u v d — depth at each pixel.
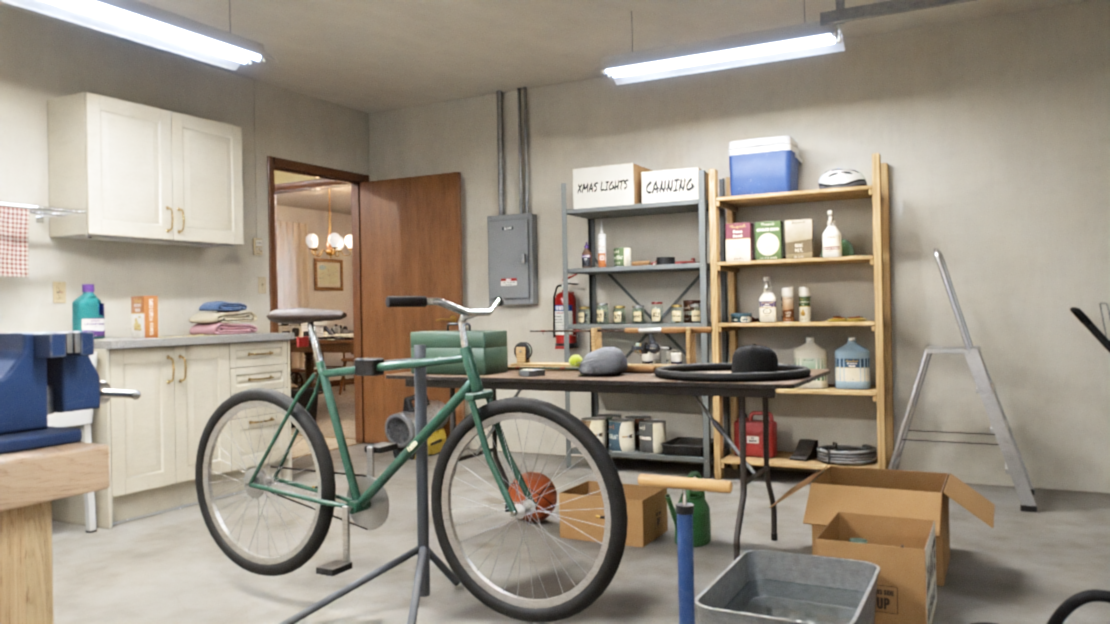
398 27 4.767
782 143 4.952
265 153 5.847
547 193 6.062
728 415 5.443
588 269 5.444
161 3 4.334
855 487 3.223
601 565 2.376
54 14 3.526
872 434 5.065
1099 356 4.537
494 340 3.799
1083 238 4.567
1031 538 3.685
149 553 3.709
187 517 4.360
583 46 5.176
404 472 5.472
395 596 3.088
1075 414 4.588
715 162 5.497
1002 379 4.748
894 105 4.999
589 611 2.898
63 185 4.452
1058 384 4.624
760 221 5.365
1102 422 4.532
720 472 5.048
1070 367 4.598
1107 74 4.514
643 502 3.668
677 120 5.613
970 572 3.238
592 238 5.886
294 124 6.091
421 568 2.873
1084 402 4.569
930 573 2.719
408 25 4.737
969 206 4.820
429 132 6.530
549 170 6.054
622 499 2.352
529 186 6.129
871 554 2.642
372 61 5.403
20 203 4.385
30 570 0.913
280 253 11.015
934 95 4.900
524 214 6.041
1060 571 3.230
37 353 0.972
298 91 6.098
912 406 4.737
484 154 6.303
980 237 4.795
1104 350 4.526
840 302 5.145
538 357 6.103
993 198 4.764
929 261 4.917
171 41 3.979
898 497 3.128
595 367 3.525
